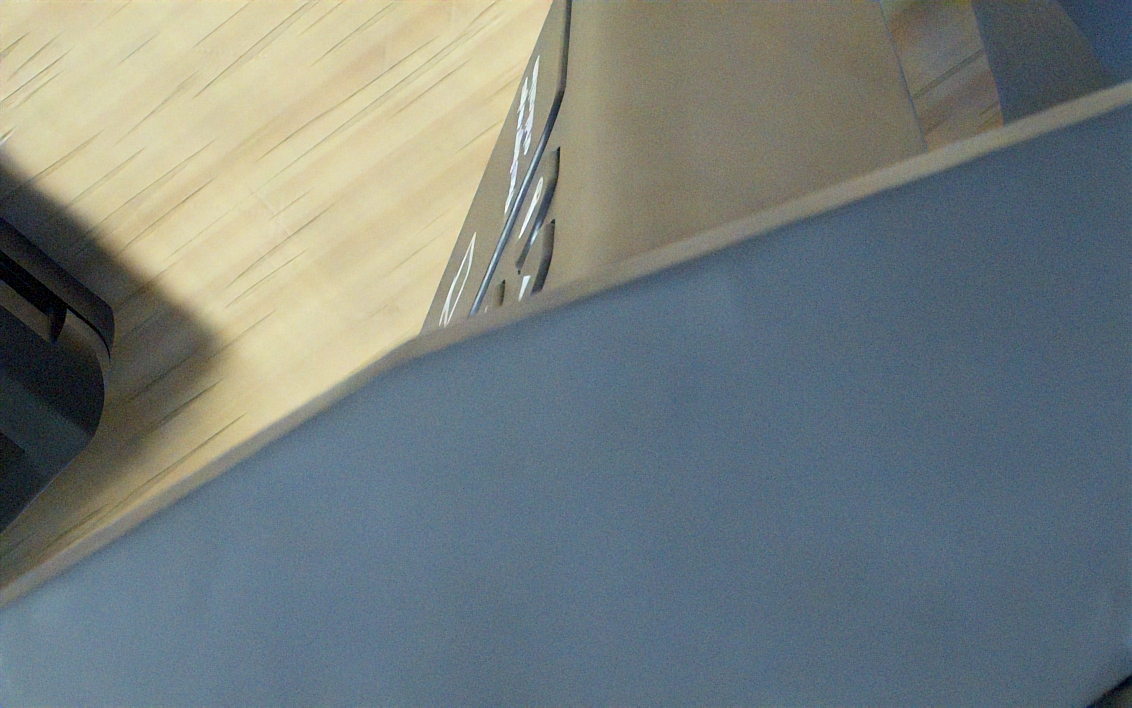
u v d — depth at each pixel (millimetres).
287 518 51
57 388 301
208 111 305
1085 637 52
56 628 52
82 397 303
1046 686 52
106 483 331
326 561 51
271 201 312
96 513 333
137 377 323
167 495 53
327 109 306
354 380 52
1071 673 52
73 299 309
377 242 315
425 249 316
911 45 306
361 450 51
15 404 299
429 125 308
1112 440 51
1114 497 51
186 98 304
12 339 299
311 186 311
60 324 304
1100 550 51
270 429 53
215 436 328
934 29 305
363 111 306
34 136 306
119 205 311
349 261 317
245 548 51
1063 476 51
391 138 308
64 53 301
